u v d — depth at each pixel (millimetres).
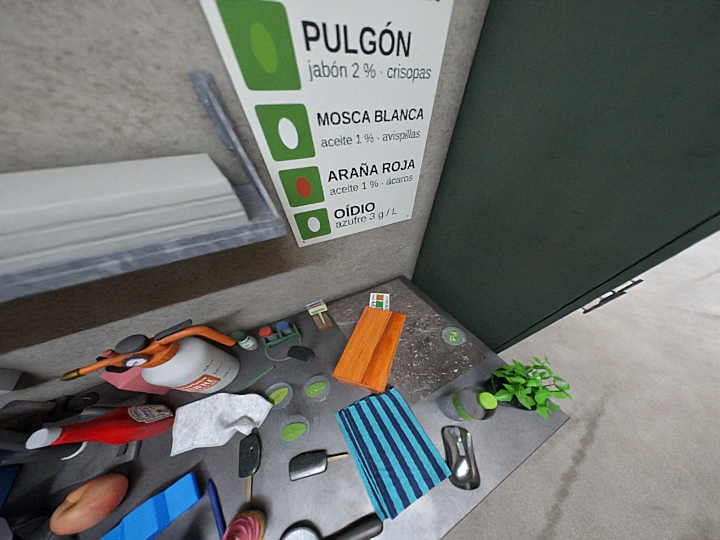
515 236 456
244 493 398
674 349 1478
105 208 178
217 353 496
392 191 511
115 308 416
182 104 261
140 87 237
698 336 1554
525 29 304
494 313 611
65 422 485
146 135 266
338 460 433
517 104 350
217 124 285
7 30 184
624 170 287
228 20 229
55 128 232
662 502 932
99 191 183
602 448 1073
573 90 293
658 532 869
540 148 352
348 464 428
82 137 245
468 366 577
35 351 407
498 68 350
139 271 385
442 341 634
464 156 469
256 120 300
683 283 1977
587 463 1031
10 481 406
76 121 235
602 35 254
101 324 428
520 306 526
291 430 467
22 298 334
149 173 222
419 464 424
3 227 158
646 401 1233
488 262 546
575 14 263
